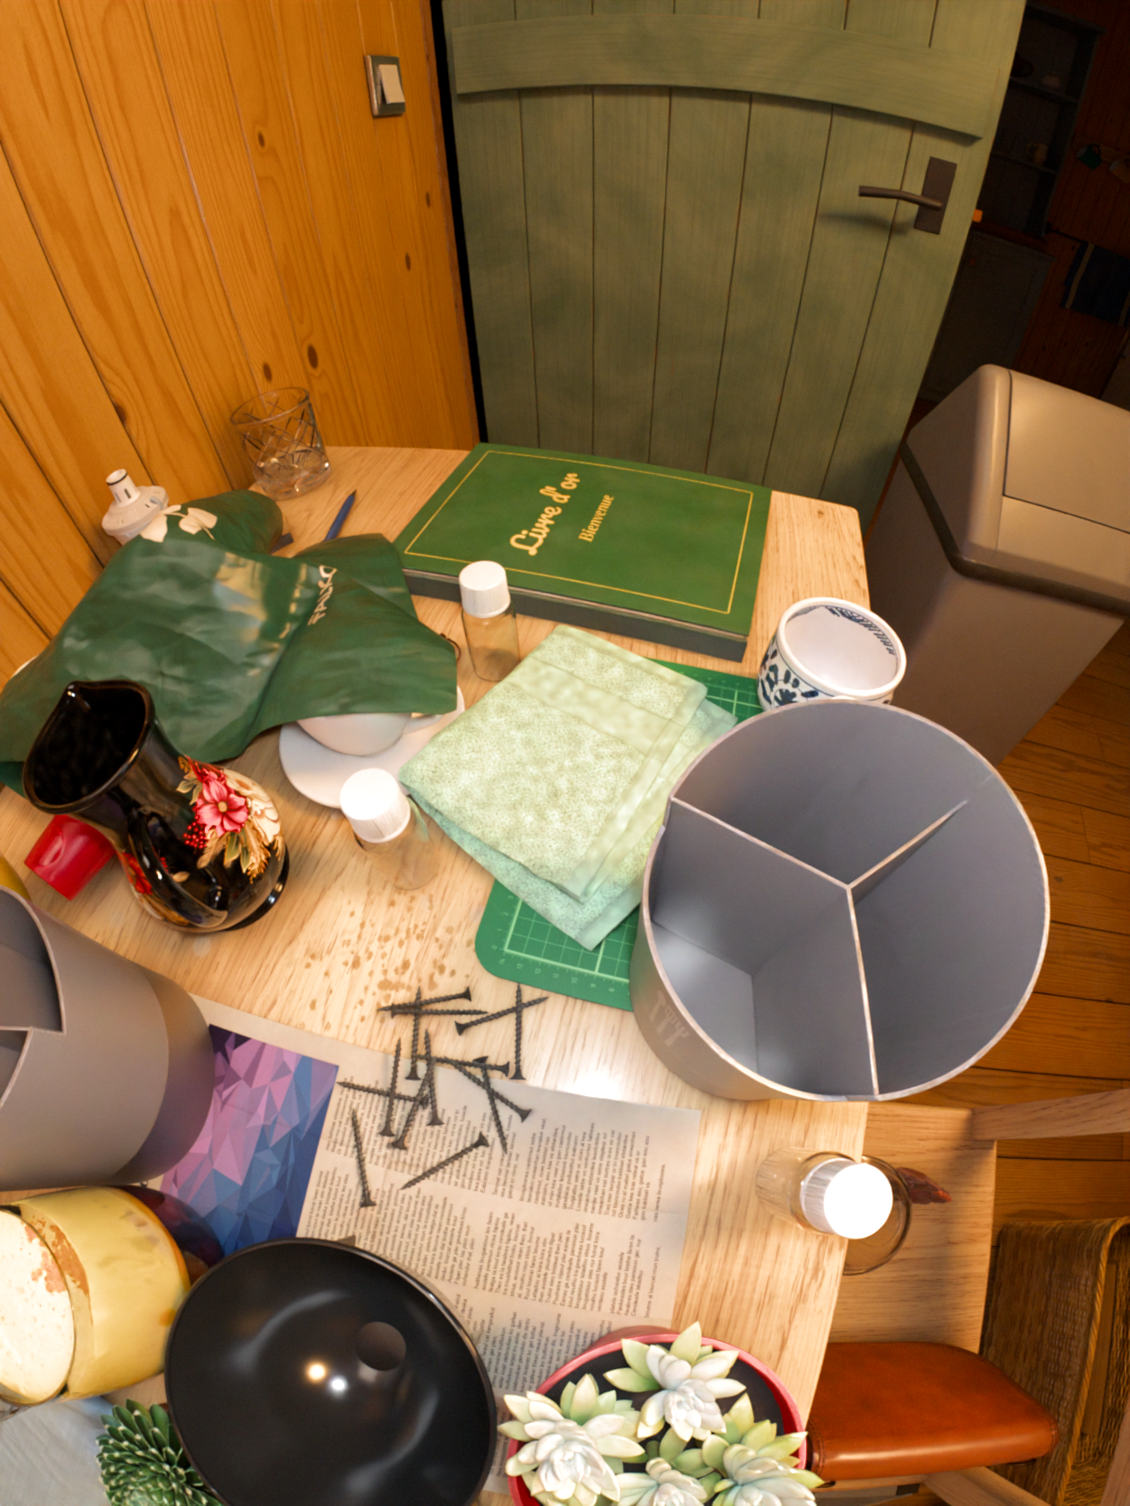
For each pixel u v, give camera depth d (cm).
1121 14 80.0
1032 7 90.1
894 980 24.7
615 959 30.6
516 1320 21.0
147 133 28.8
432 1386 18.2
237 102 34.6
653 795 34.6
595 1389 14.9
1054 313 206.8
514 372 105.2
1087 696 137.1
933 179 55.5
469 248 85.3
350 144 51.1
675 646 42.8
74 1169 17.4
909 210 60.8
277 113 39.4
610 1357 16.2
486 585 34.8
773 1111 26.2
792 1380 18.7
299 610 36.3
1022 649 81.0
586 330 94.4
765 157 61.5
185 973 30.2
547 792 34.3
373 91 48.7
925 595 82.5
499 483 51.7
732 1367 15.7
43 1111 15.3
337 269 59.8
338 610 34.5
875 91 47.4
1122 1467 15.5
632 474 52.2
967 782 19.4
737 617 41.3
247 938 31.5
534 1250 22.9
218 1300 16.4
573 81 56.9
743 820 27.4
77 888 30.4
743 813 26.8
